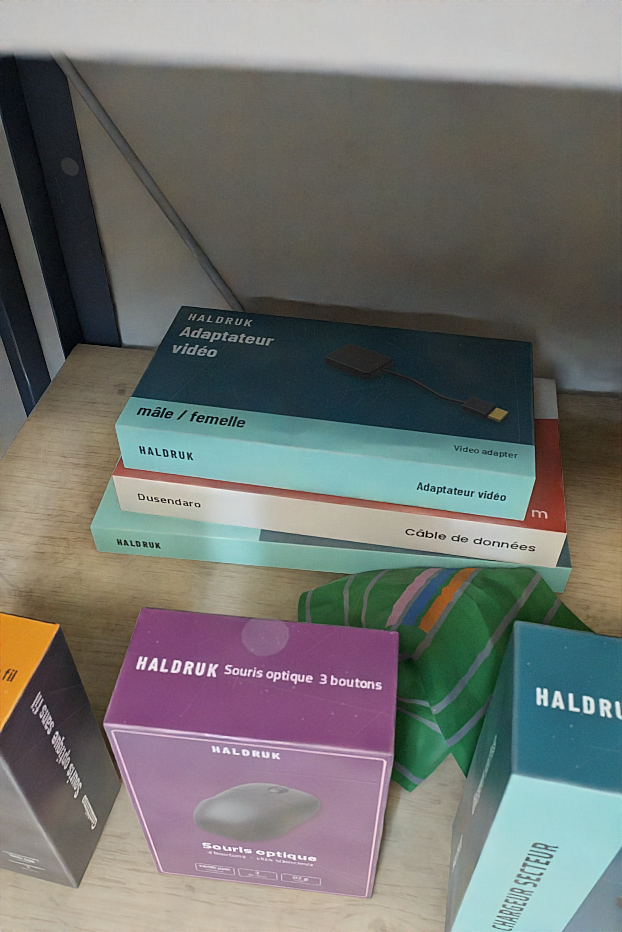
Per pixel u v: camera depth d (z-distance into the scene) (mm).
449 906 343
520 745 233
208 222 598
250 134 547
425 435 451
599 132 508
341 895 360
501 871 275
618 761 230
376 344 516
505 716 255
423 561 477
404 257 591
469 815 316
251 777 285
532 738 235
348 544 480
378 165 547
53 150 572
